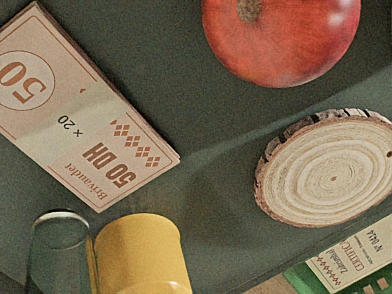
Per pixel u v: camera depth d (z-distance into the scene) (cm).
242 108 32.6
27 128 29.2
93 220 36.3
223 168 35.6
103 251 35.7
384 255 71.2
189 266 42.1
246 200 38.3
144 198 35.9
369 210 42.4
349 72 32.5
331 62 23.0
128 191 34.1
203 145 33.9
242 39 22.3
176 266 34.3
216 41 23.6
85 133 30.3
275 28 21.3
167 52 28.9
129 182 33.6
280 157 34.8
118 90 29.7
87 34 27.1
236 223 39.8
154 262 33.5
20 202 33.8
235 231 40.4
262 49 22.0
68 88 28.1
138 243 34.6
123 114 30.0
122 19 27.0
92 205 34.2
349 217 40.9
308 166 36.0
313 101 33.5
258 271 44.7
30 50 26.2
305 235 42.7
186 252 40.8
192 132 33.0
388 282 73.3
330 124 33.8
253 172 36.5
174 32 28.2
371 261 71.5
